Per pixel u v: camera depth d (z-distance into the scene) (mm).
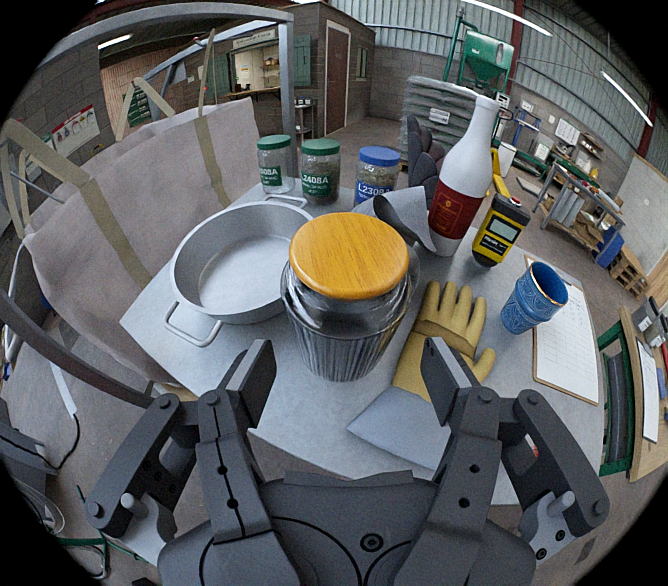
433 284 323
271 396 244
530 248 1836
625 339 296
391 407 219
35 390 593
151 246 478
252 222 388
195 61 2295
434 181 1310
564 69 1477
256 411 80
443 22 2249
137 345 494
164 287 332
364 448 212
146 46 1360
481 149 235
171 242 531
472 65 2417
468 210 303
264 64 4072
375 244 159
